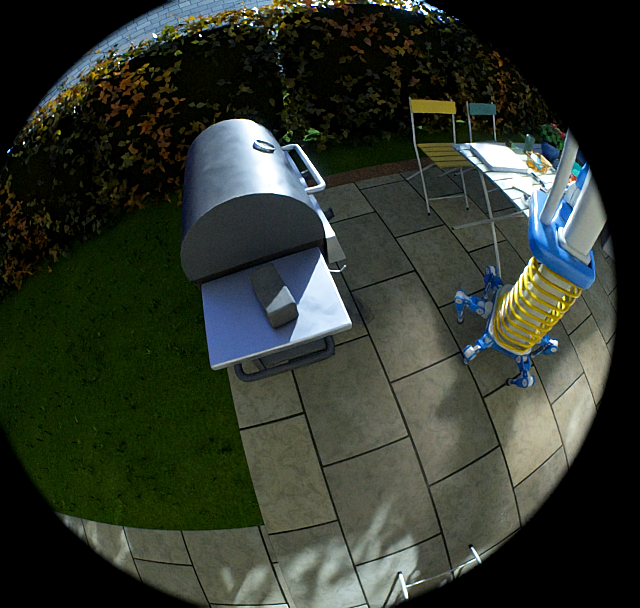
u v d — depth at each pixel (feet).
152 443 4.692
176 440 4.697
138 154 7.057
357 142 8.755
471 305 4.399
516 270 5.448
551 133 3.514
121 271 7.486
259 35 5.461
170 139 7.241
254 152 2.769
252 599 2.735
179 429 4.816
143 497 4.044
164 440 4.713
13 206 6.109
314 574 3.016
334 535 3.432
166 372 5.518
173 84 5.833
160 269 7.179
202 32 5.120
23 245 7.205
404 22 5.198
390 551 3.069
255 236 2.636
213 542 3.512
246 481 4.166
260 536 3.559
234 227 2.488
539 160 3.784
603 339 3.823
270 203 2.389
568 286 2.345
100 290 7.251
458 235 6.263
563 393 3.676
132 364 5.735
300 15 5.122
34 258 8.428
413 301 5.533
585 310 4.397
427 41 5.863
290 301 2.314
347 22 5.274
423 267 5.927
